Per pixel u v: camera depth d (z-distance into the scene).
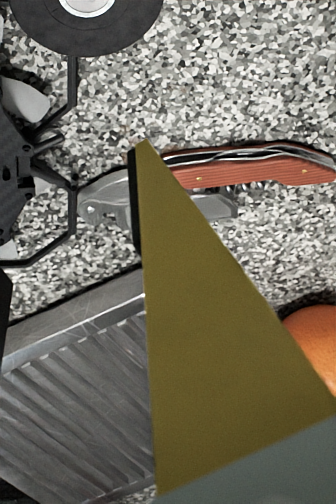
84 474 0.592
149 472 0.607
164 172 0.140
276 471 0.075
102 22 0.327
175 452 0.087
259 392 0.087
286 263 0.506
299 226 0.486
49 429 0.550
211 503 0.075
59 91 0.406
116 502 0.669
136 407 0.546
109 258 0.486
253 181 0.439
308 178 0.442
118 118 0.421
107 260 0.487
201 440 0.086
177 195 0.131
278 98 0.423
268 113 0.429
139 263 0.492
